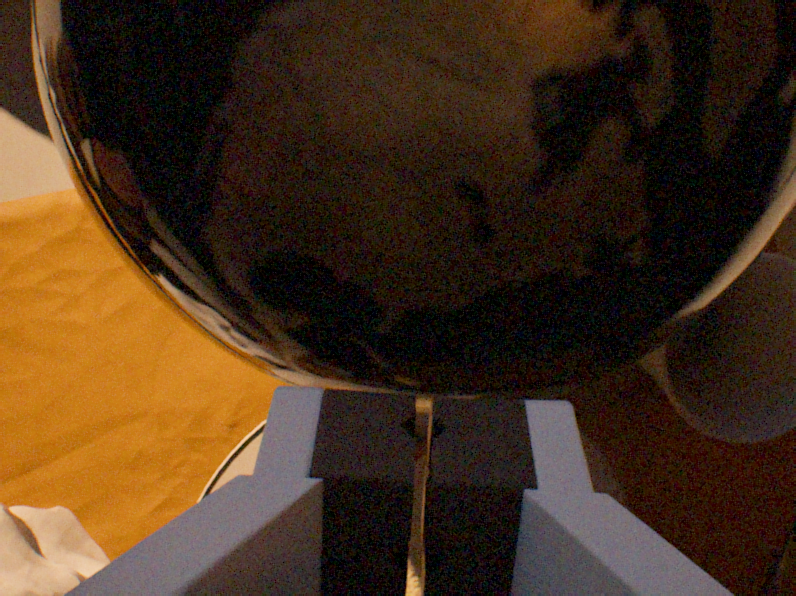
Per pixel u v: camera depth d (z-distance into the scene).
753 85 0.186
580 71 0.169
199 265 0.200
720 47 0.178
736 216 0.200
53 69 0.205
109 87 0.190
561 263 0.186
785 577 0.472
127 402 0.413
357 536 0.092
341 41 0.167
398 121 0.169
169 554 0.077
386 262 0.183
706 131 0.183
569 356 0.210
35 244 0.399
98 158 0.202
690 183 0.187
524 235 0.181
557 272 0.187
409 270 0.184
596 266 0.189
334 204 0.178
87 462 0.413
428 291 0.187
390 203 0.176
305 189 0.178
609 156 0.176
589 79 0.170
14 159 0.394
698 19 0.175
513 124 0.170
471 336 0.197
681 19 0.173
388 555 0.092
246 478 0.088
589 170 0.176
